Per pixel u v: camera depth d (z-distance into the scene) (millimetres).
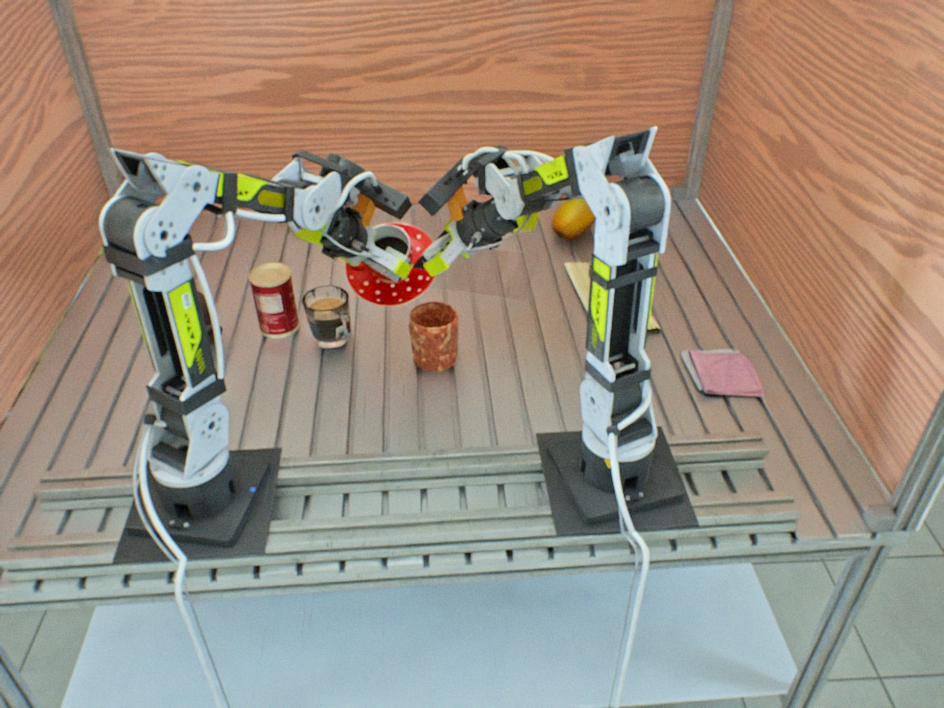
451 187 1156
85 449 1206
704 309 1493
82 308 1504
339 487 1124
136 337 1431
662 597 1550
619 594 1556
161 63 1600
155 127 1678
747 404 1280
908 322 1065
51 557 997
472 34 1611
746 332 1435
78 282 1557
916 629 1750
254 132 1701
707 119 1731
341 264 1626
